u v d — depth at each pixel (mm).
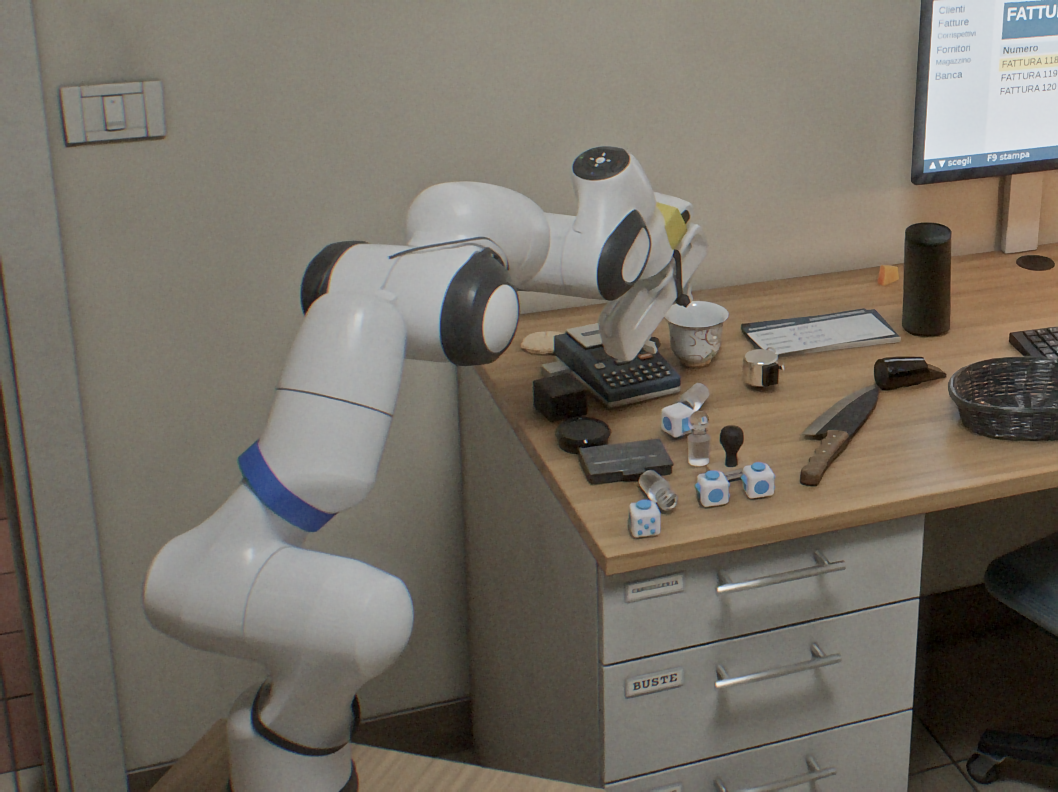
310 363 1893
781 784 2620
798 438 2692
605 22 2872
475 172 2866
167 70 2614
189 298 2742
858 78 3101
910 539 2620
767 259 3148
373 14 2712
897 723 2732
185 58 2619
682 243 2584
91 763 2921
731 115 3023
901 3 3086
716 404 2764
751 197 3092
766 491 2535
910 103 3162
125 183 2644
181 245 2709
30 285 2623
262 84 2678
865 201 3192
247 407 2840
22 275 2613
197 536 1878
